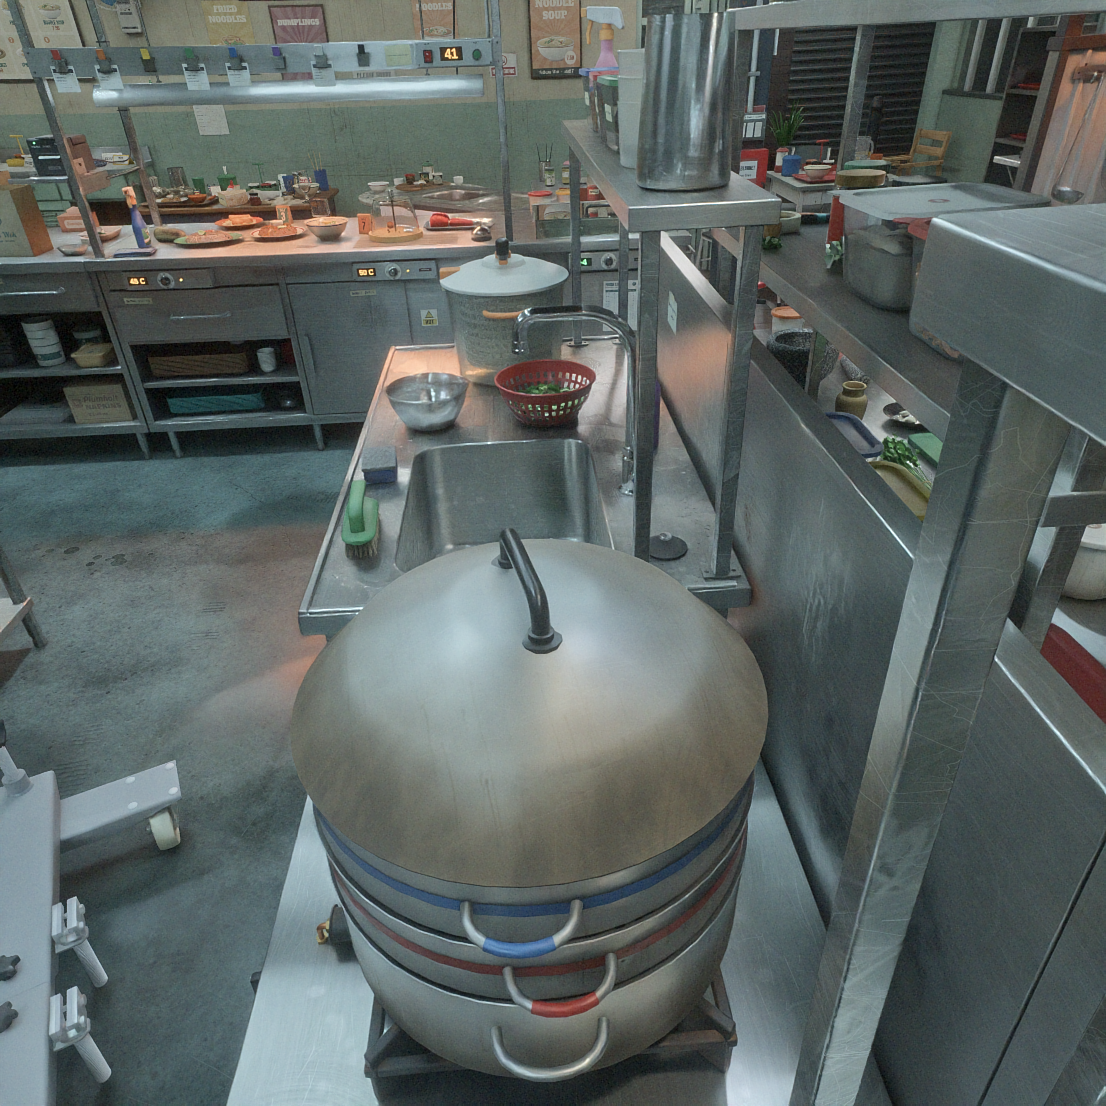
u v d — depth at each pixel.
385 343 3.519
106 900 1.821
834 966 0.397
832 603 0.968
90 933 1.756
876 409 1.852
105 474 3.659
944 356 0.914
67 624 2.704
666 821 0.668
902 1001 0.852
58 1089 1.502
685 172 1.058
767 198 1.005
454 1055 0.814
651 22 1.009
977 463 0.245
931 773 0.314
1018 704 0.605
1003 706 0.631
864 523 0.863
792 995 0.968
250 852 1.910
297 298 3.397
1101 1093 0.460
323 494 3.430
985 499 0.249
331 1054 0.930
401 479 1.636
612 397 1.973
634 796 0.663
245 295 3.354
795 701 1.129
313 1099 0.893
